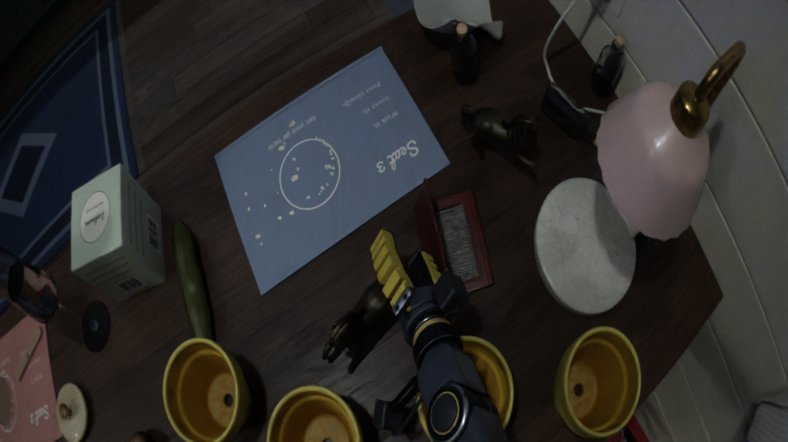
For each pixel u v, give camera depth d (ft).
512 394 1.403
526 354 1.749
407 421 1.336
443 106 2.122
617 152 1.183
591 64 2.193
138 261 1.659
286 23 6.231
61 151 5.797
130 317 1.843
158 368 1.768
